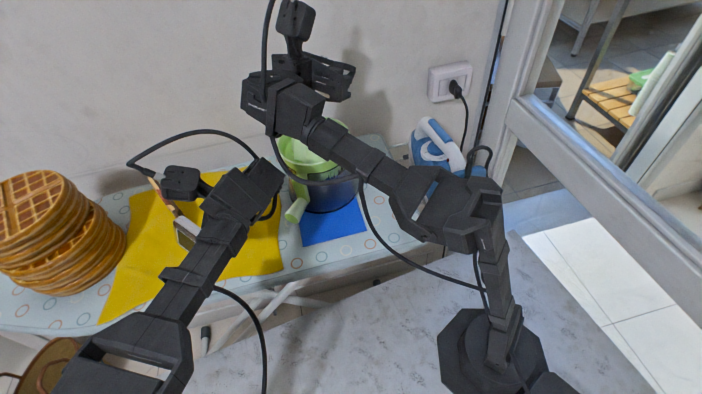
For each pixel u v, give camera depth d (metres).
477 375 0.618
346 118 0.921
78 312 0.650
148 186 0.859
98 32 0.643
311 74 0.546
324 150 0.454
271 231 0.736
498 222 0.413
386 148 0.880
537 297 0.764
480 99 1.027
